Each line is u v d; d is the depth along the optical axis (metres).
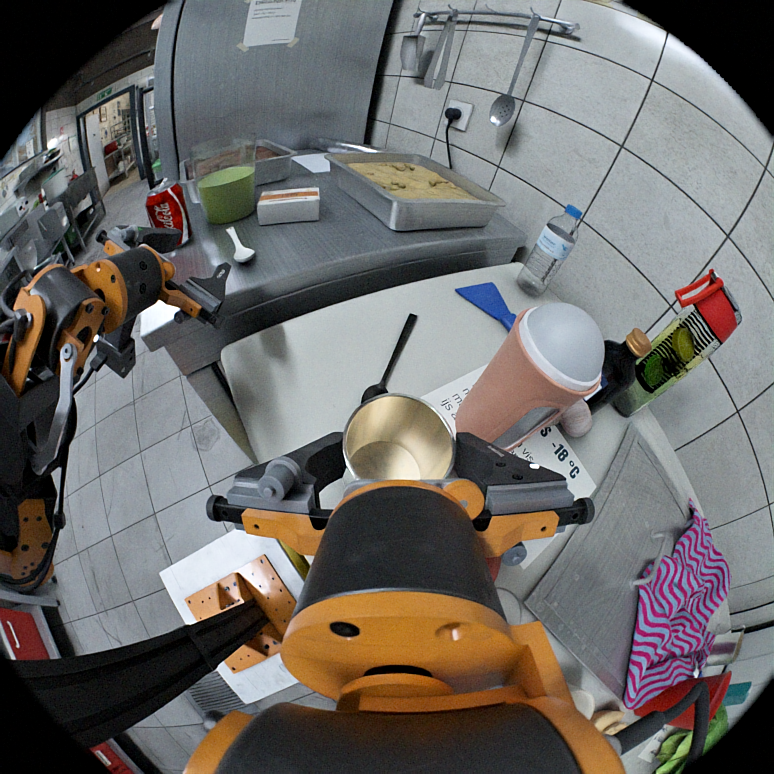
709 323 0.185
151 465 0.954
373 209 0.418
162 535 0.838
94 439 0.912
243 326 0.352
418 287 0.402
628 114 0.190
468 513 0.099
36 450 0.076
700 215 0.205
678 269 0.301
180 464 0.992
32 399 0.067
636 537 0.261
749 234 0.127
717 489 0.331
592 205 0.388
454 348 0.355
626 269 0.400
